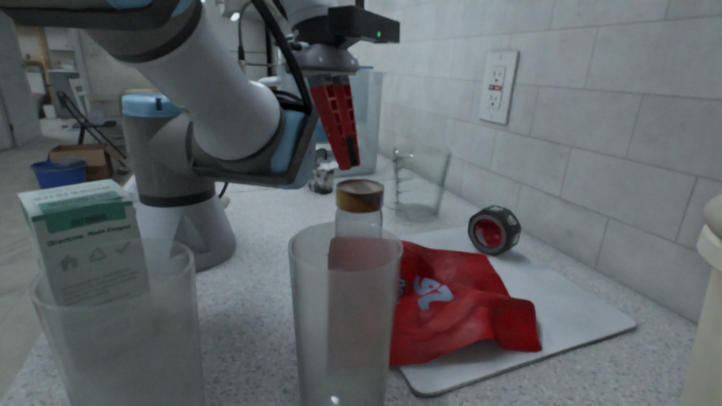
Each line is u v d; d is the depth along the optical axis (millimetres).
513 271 483
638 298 443
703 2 370
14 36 4996
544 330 375
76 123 3986
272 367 322
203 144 365
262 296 418
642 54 425
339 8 374
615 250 475
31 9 214
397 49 952
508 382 316
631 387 317
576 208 520
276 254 510
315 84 444
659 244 427
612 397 306
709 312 159
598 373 330
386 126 1053
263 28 2633
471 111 708
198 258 458
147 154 421
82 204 285
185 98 293
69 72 6738
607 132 470
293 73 366
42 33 6824
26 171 3835
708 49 370
